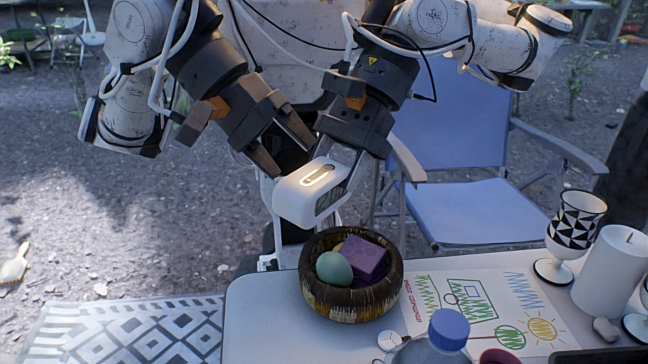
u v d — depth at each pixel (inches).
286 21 28.66
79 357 57.05
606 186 72.12
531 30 26.92
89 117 26.66
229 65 20.94
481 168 72.54
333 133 23.34
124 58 21.48
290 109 21.05
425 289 33.17
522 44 25.71
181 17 20.90
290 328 29.82
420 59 64.61
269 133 36.66
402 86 22.97
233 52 21.48
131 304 64.83
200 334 60.60
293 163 39.52
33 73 148.76
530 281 34.20
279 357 27.87
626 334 29.99
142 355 57.46
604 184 72.51
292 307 31.39
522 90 28.98
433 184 67.52
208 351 58.26
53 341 58.83
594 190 75.56
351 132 22.87
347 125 23.10
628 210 70.56
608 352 27.32
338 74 20.79
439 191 65.95
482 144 69.31
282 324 30.08
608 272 29.41
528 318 31.04
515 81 28.29
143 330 60.81
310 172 22.60
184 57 20.64
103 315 62.97
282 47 29.89
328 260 29.24
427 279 34.08
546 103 139.62
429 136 68.55
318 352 28.26
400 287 30.41
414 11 22.00
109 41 21.36
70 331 60.40
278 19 28.47
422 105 66.92
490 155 69.51
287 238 39.51
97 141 27.27
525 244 55.54
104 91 28.09
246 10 27.69
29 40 154.70
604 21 248.55
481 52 25.29
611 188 71.23
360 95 21.52
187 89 21.49
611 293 29.91
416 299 32.30
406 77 22.97
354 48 30.84
